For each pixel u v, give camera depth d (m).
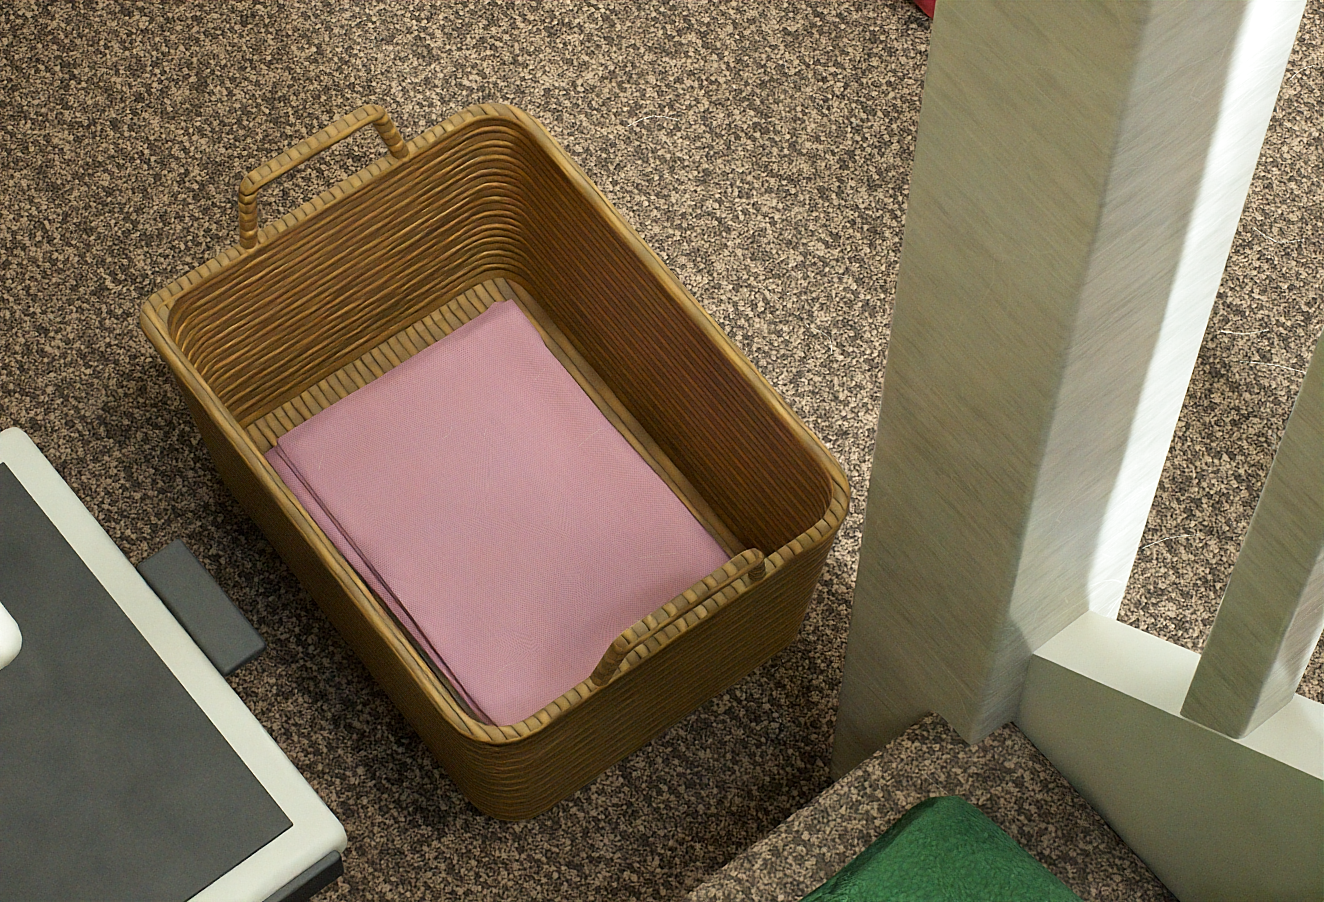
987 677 1.427
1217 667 1.291
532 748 1.574
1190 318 1.239
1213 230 1.181
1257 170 1.892
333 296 1.758
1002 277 1.177
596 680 1.555
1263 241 1.868
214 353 1.725
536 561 1.726
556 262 1.782
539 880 1.672
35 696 1.595
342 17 1.940
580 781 1.680
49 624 1.614
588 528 1.736
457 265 1.814
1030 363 1.200
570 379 1.773
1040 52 1.055
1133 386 1.254
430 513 1.741
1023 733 1.504
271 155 1.891
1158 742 1.382
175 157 1.889
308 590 1.738
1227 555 1.768
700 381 1.697
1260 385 1.820
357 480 1.751
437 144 1.717
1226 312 1.844
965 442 1.293
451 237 1.790
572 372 1.813
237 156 1.890
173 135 1.897
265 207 1.873
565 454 1.761
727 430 1.700
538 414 1.774
